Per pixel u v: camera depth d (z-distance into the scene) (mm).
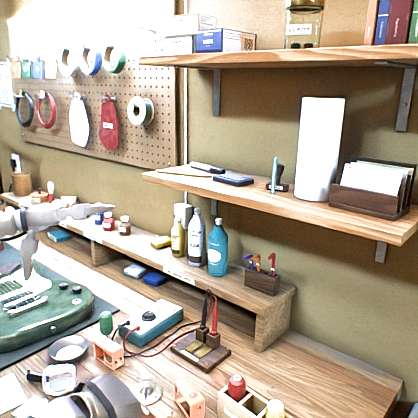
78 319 1035
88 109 1404
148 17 1117
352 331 936
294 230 981
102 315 953
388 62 609
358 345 934
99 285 1259
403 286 835
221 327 1054
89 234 1337
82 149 1485
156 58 884
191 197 1192
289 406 798
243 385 739
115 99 1290
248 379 869
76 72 1350
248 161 1026
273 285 950
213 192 860
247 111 995
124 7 1172
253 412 760
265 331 950
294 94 902
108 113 1282
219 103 1043
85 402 538
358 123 823
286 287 1004
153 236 1320
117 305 1148
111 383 592
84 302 1062
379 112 791
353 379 876
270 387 848
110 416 532
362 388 850
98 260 1381
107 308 1117
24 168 1890
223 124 1053
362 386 856
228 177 919
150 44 1135
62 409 492
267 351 962
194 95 1097
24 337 939
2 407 778
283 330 1029
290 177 955
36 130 1686
